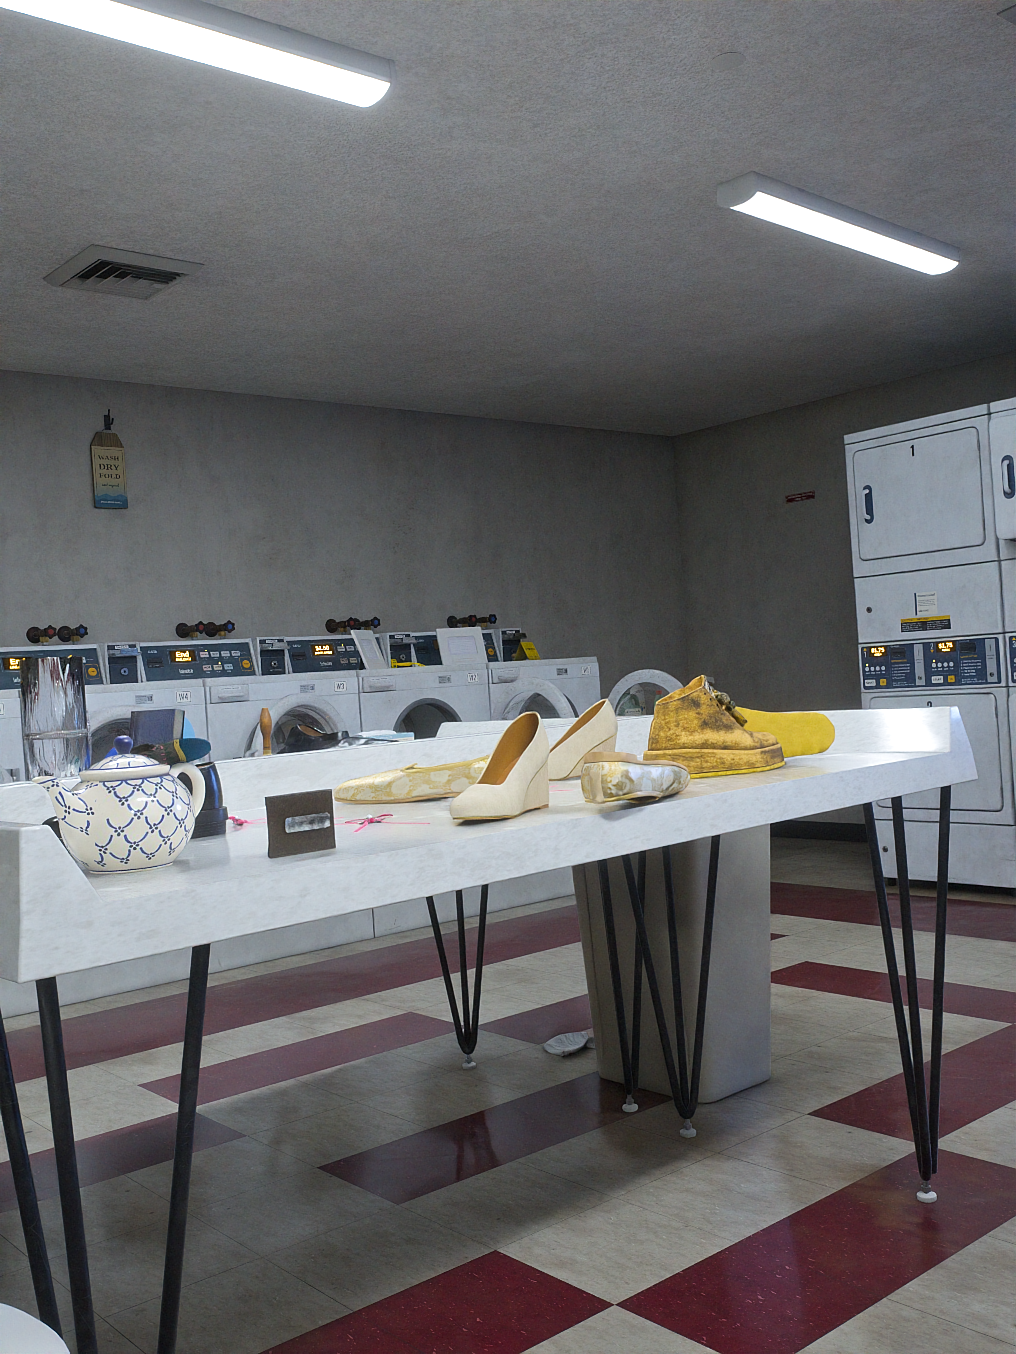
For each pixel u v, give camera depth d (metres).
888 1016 3.679
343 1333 2.081
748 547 7.614
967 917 4.952
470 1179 2.687
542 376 6.177
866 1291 2.101
